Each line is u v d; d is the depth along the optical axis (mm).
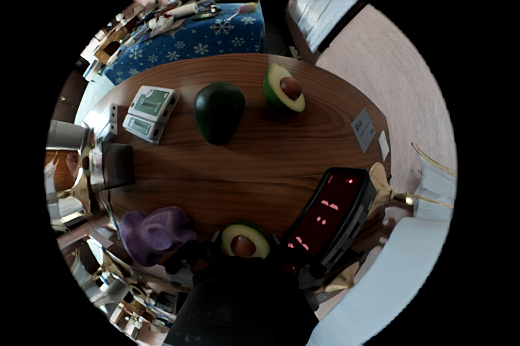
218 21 287
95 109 108
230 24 321
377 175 174
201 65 155
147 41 229
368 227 230
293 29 635
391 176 228
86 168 91
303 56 704
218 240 136
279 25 863
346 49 263
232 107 125
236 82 165
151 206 163
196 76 156
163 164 162
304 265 82
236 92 123
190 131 164
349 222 99
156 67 140
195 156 168
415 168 120
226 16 271
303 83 177
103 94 616
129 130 136
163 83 148
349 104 192
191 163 168
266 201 183
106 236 142
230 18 269
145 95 123
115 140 141
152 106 128
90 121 108
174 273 56
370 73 215
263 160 179
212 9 213
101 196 139
